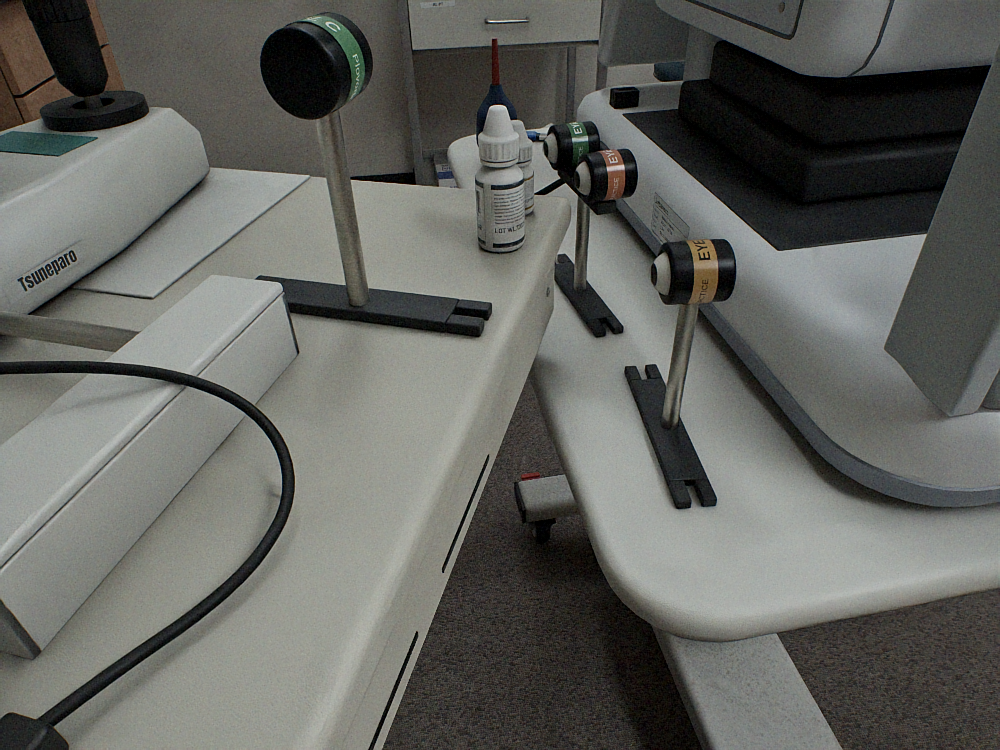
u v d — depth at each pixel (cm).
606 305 52.2
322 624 19.2
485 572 116.3
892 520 35.6
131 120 40.4
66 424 20.9
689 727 94.8
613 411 43.1
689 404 43.5
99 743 16.7
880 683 99.1
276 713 17.2
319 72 24.3
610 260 59.3
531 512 110.0
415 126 183.8
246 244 38.7
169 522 22.3
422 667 102.9
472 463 30.8
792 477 38.2
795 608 31.8
